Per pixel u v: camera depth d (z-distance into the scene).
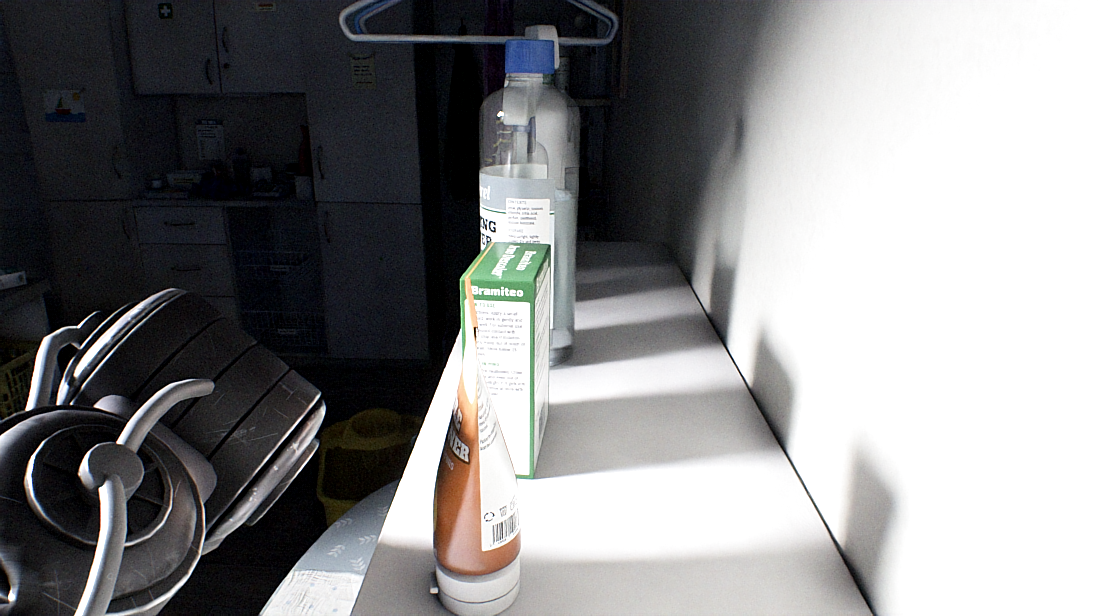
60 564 0.165
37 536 0.165
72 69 3.181
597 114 2.536
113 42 3.161
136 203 3.385
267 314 3.892
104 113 3.251
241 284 3.615
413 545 0.359
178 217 3.420
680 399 0.521
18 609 0.156
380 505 1.060
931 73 0.281
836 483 0.375
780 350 0.475
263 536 2.414
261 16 3.240
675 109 0.940
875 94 0.335
